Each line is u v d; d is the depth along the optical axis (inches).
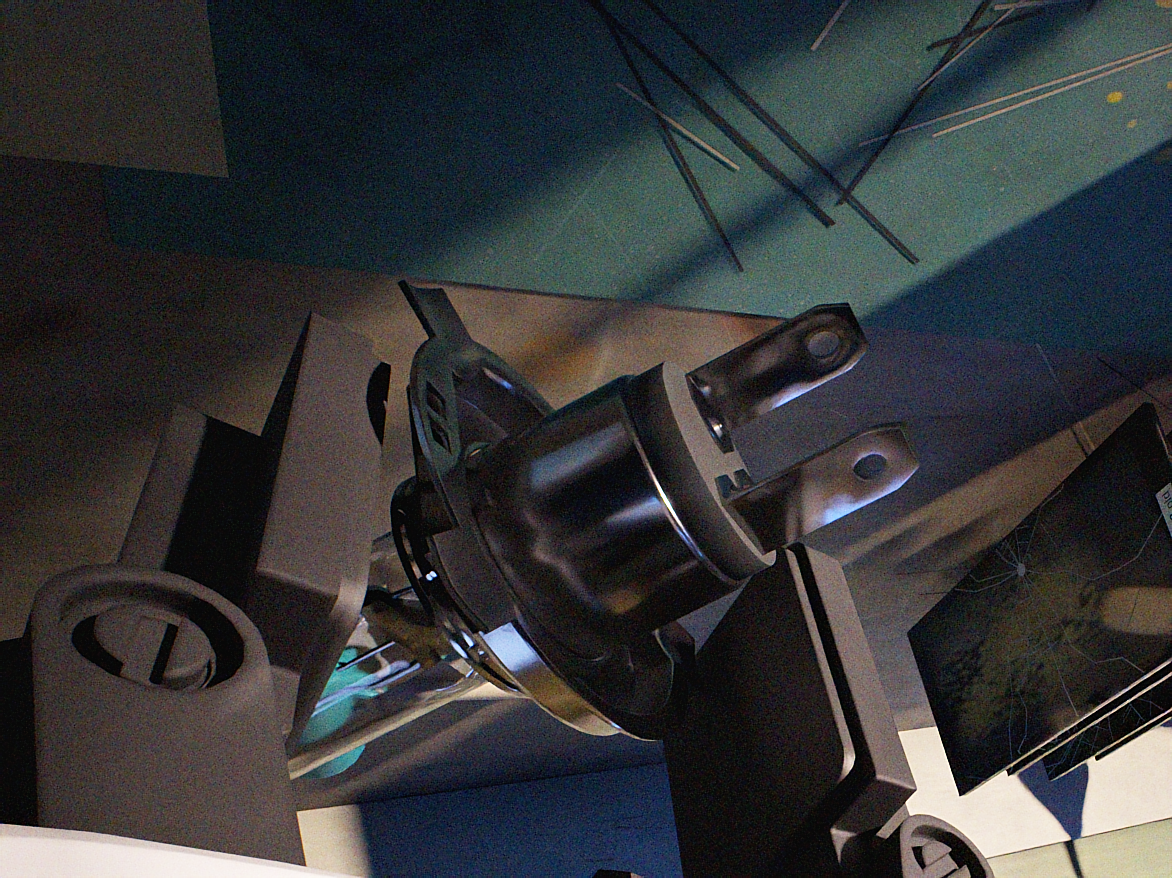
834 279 10.27
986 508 15.88
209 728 2.56
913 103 8.61
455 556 3.45
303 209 7.86
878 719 4.37
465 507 3.61
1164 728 30.00
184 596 2.79
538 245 8.82
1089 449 15.11
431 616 3.97
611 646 4.33
